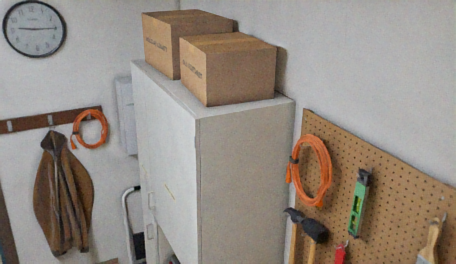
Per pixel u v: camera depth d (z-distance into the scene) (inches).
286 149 66.27
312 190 62.27
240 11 74.39
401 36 44.37
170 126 67.72
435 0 40.16
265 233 71.13
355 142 52.15
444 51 40.22
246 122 60.91
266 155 64.91
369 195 51.58
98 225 113.17
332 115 56.53
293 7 60.29
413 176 45.02
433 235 42.27
